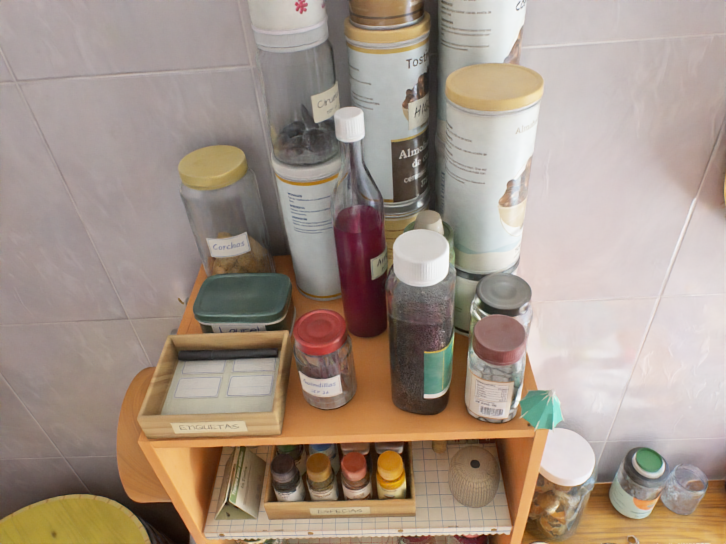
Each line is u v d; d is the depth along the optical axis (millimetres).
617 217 904
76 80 769
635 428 1279
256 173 860
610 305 1031
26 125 813
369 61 645
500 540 940
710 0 693
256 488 880
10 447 1362
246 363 763
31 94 782
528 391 647
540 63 746
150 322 1075
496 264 695
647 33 719
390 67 644
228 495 888
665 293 1010
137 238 944
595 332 1077
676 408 1229
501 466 894
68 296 1033
